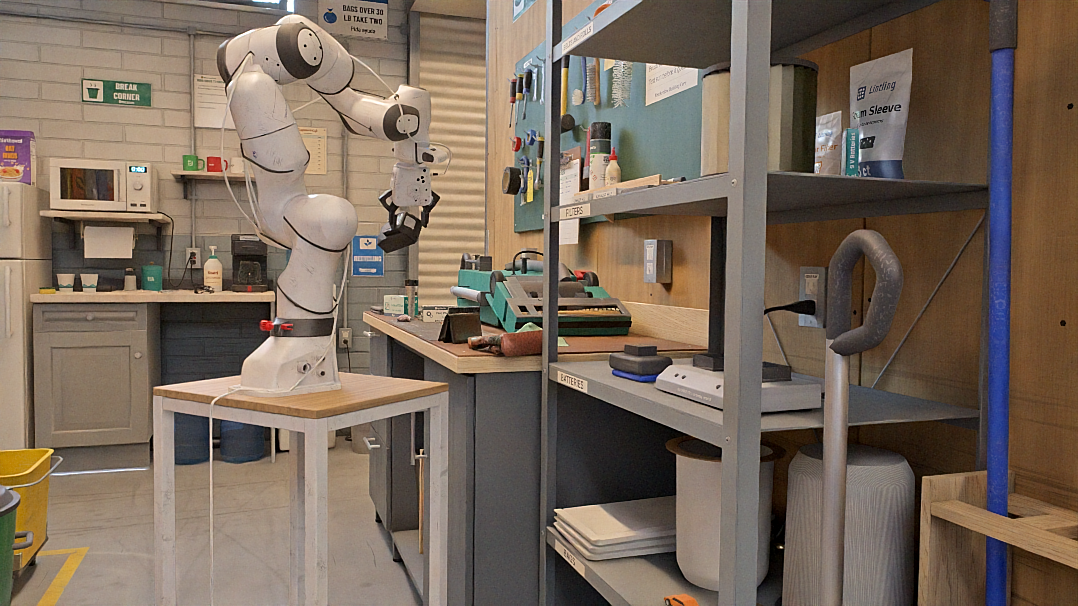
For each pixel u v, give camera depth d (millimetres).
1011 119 1031
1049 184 1109
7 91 4252
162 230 4533
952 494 1119
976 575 1141
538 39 3148
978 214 1219
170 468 1579
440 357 1848
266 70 1502
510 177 3222
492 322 2461
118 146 4440
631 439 1849
